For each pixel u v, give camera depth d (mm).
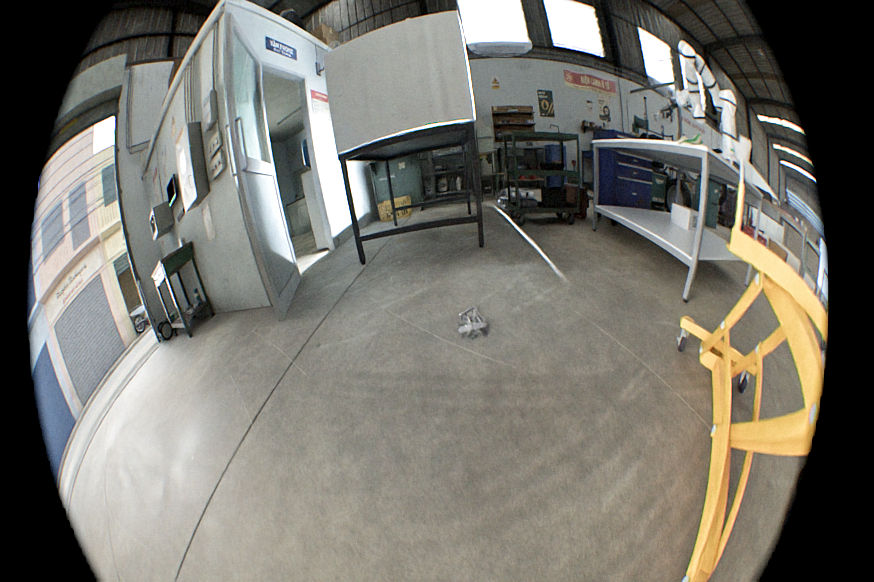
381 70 1205
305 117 1989
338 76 1224
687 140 412
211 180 1167
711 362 307
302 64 1663
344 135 1438
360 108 1343
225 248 1447
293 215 5402
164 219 1249
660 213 1331
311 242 3756
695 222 831
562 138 1601
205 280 1703
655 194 2033
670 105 551
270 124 3439
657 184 1954
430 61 1156
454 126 1369
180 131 925
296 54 1511
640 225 1042
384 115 1363
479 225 1662
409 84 1247
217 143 983
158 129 820
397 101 1307
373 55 1149
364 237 1806
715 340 262
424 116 1343
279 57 1293
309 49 1705
